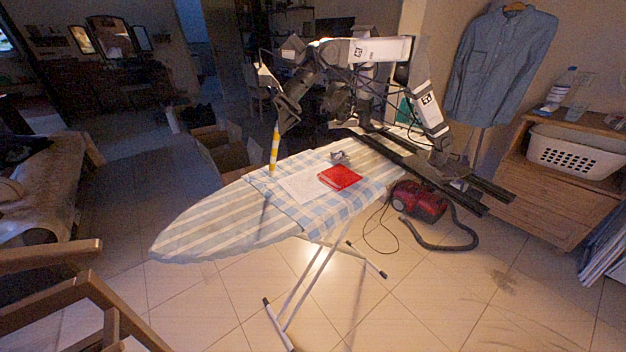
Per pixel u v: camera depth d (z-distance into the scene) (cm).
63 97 390.2
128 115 425.5
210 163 245.1
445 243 165.3
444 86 177.7
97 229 180.3
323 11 296.6
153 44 461.2
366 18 250.1
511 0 156.3
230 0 423.2
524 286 137.3
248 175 83.5
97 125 381.5
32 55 373.9
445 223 182.2
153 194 218.4
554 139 136.9
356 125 89.2
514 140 151.0
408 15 131.3
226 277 144.2
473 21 147.0
